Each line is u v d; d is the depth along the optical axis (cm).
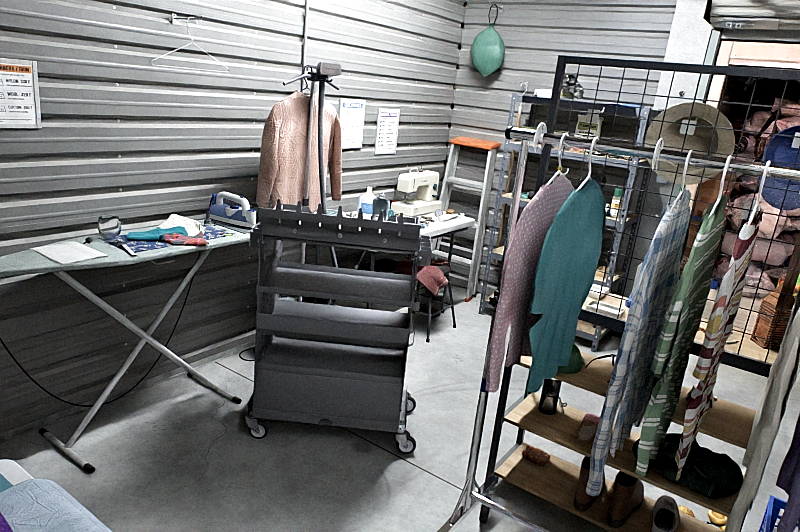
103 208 260.3
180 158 286.6
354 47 369.3
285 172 300.4
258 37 305.7
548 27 425.4
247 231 282.4
